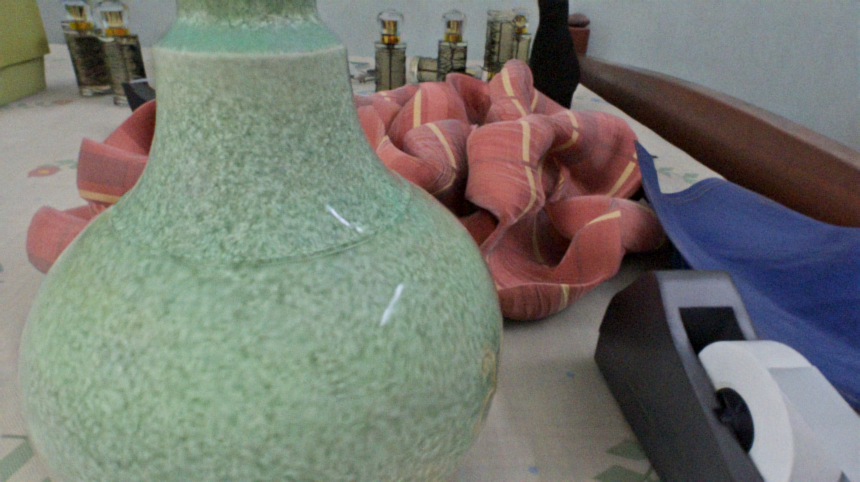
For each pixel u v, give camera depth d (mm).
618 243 324
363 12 1359
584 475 230
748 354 193
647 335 243
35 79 811
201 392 121
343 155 151
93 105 755
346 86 154
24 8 771
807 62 1472
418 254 155
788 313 337
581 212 364
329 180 146
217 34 131
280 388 123
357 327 133
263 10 133
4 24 728
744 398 195
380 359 133
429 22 1378
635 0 1377
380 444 132
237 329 126
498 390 275
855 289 334
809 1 1398
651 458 233
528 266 373
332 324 131
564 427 255
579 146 398
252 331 126
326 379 127
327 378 127
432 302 148
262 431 122
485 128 355
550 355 303
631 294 261
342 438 127
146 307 129
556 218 374
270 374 124
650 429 234
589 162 418
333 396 127
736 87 1495
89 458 125
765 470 185
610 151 426
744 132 648
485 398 165
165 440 120
